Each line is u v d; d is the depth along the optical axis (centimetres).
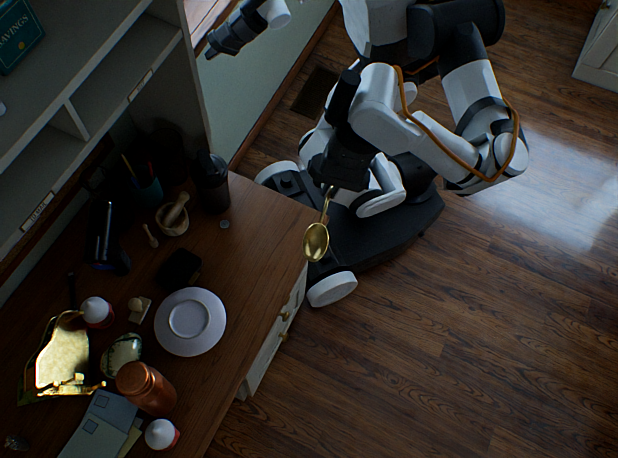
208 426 122.3
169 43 103.5
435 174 206.3
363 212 199.1
